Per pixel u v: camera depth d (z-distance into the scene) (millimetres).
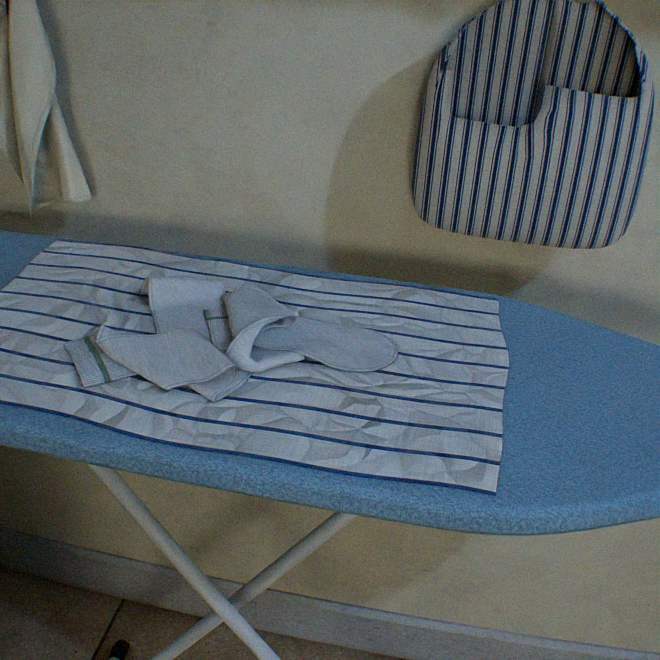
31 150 905
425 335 753
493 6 749
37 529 1455
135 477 1314
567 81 801
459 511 539
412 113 899
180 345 681
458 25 836
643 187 883
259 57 901
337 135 932
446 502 542
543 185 795
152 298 771
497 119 847
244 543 1342
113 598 1485
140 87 951
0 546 1491
